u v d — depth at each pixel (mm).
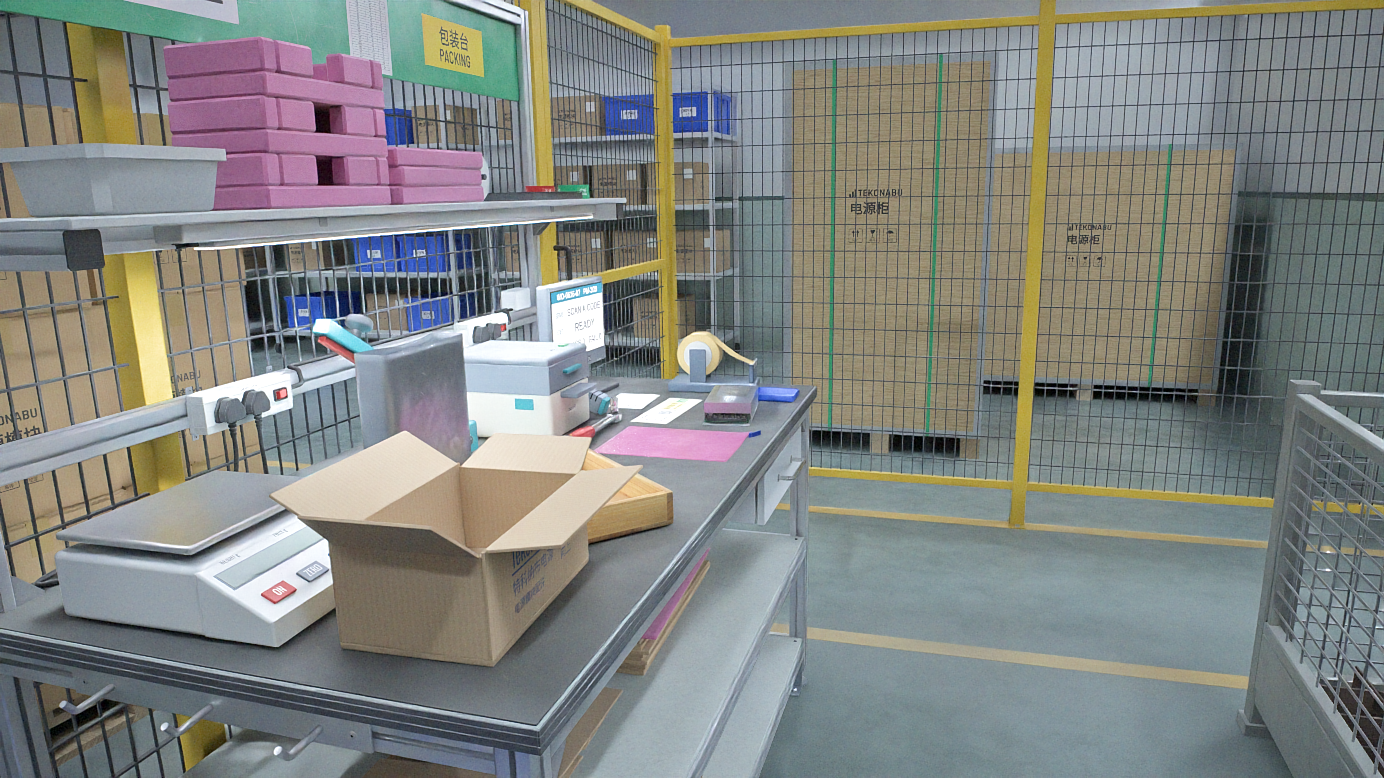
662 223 3554
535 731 814
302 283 8476
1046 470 4133
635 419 1919
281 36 1460
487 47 2080
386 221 1366
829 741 2127
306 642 977
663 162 3499
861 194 4215
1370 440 1555
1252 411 5127
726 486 1477
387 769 1341
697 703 1538
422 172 1480
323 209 1204
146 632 1003
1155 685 2328
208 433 1298
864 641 2598
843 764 2039
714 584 2007
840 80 4131
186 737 1452
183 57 1164
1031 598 2846
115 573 994
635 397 2132
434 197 1521
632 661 1640
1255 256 5354
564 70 7284
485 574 897
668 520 1300
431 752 871
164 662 942
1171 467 4136
